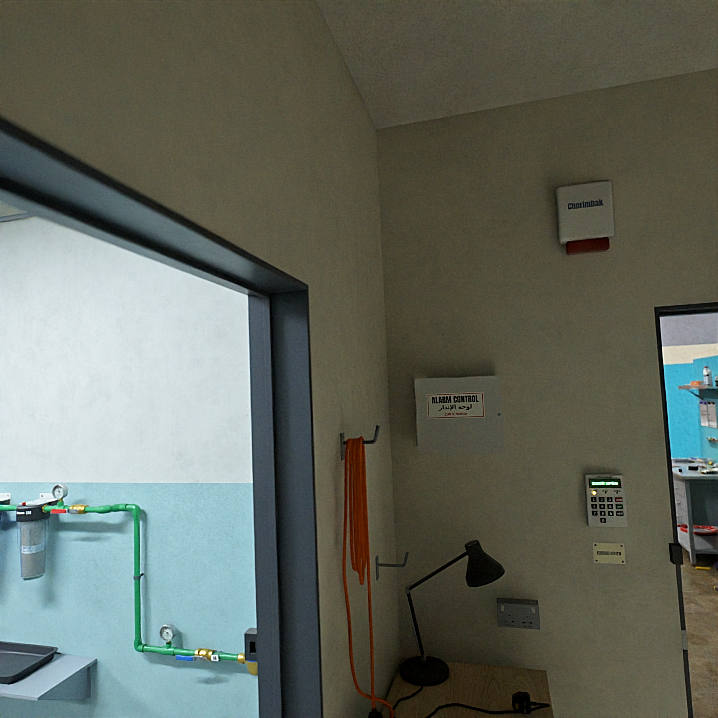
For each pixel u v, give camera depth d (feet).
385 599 5.666
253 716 6.678
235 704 6.754
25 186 1.862
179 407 7.235
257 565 3.818
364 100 6.038
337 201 4.772
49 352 7.892
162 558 7.166
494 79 5.736
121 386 7.511
